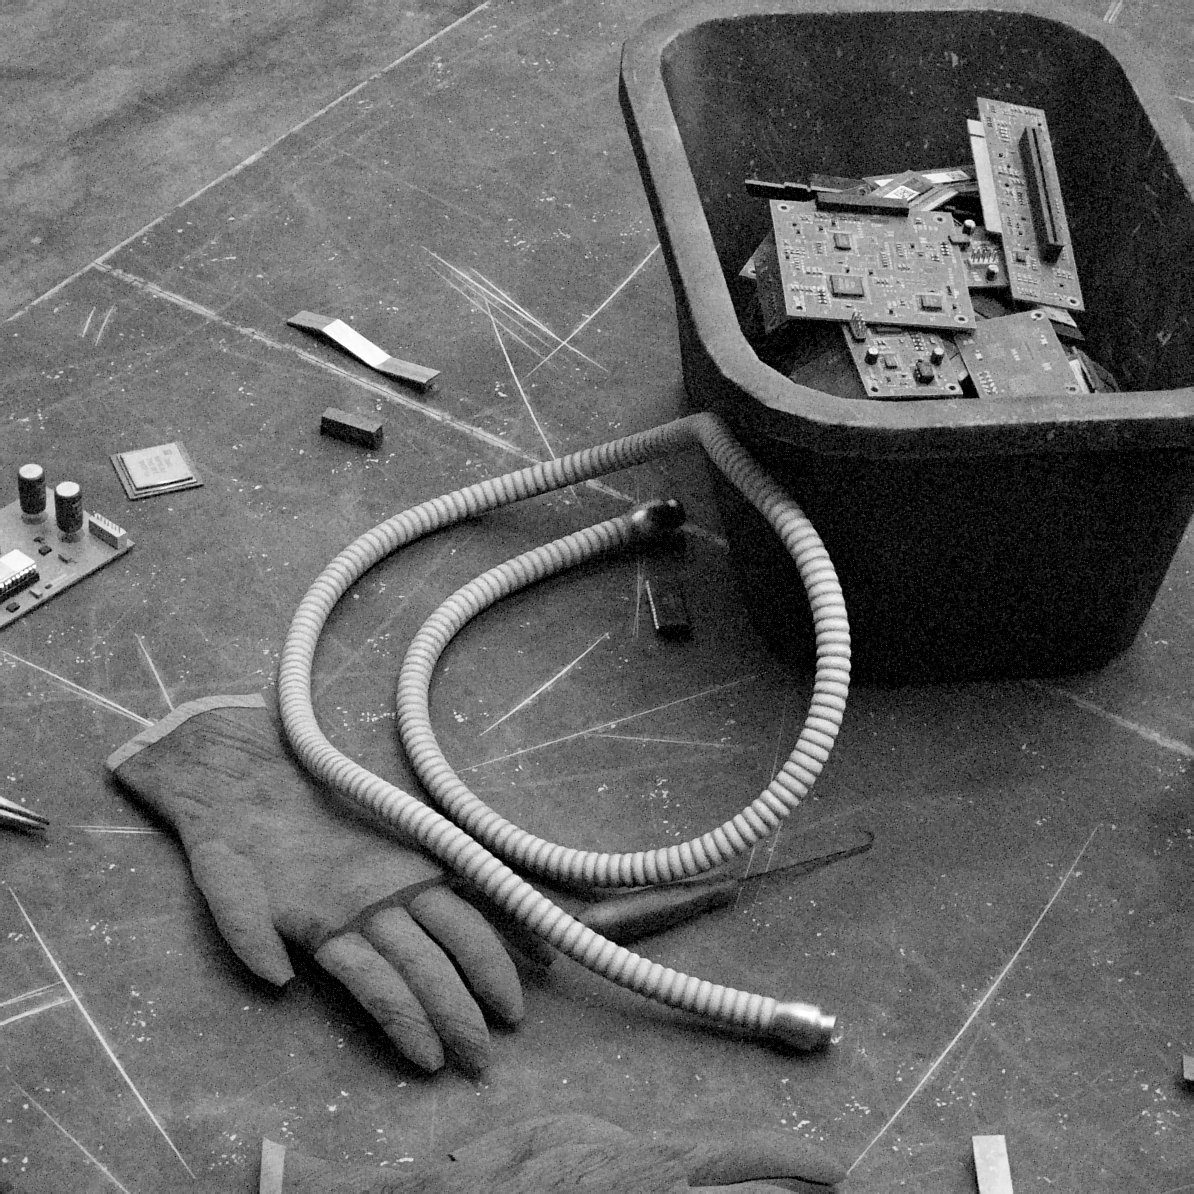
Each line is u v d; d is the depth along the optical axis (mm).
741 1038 1308
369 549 1523
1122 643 1499
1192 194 1498
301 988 1318
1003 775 1440
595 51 1927
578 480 1556
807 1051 1304
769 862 1389
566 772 1428
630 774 1429
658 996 1302
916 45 1633
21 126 3522
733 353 1377
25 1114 1256
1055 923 1368
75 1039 1289
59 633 1485
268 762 1405
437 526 1550
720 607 1523
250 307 1699
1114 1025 1323
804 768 1341
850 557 1421
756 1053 1302
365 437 1603
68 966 1321
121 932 1337
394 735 1442
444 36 1933
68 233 3358
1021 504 1406
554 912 1307
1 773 1409
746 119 1639
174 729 1411
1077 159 1636
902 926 1363
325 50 3679
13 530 1538
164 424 1615
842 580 1432
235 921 1315
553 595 1524
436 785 1400
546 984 1327
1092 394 1367
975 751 1452
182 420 1618
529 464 1603
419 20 3743
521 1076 1286
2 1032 1290
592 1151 1220
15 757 1418
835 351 1473
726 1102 1281
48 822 1378
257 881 1334
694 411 1621
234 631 1492
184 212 1768
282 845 1350
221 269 1726
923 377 1442
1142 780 1442
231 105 3574
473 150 1832
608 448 1545
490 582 1507
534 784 1421
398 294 1714
